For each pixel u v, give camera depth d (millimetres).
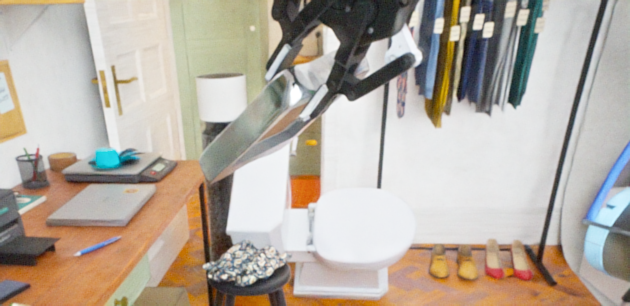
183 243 3308
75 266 1326
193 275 2961
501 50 2278
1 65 1899
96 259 1357
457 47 2356
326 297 2667
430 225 3153
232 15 3931
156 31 2792
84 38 2489
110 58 2263
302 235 2388
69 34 2361
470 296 2632
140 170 1921
